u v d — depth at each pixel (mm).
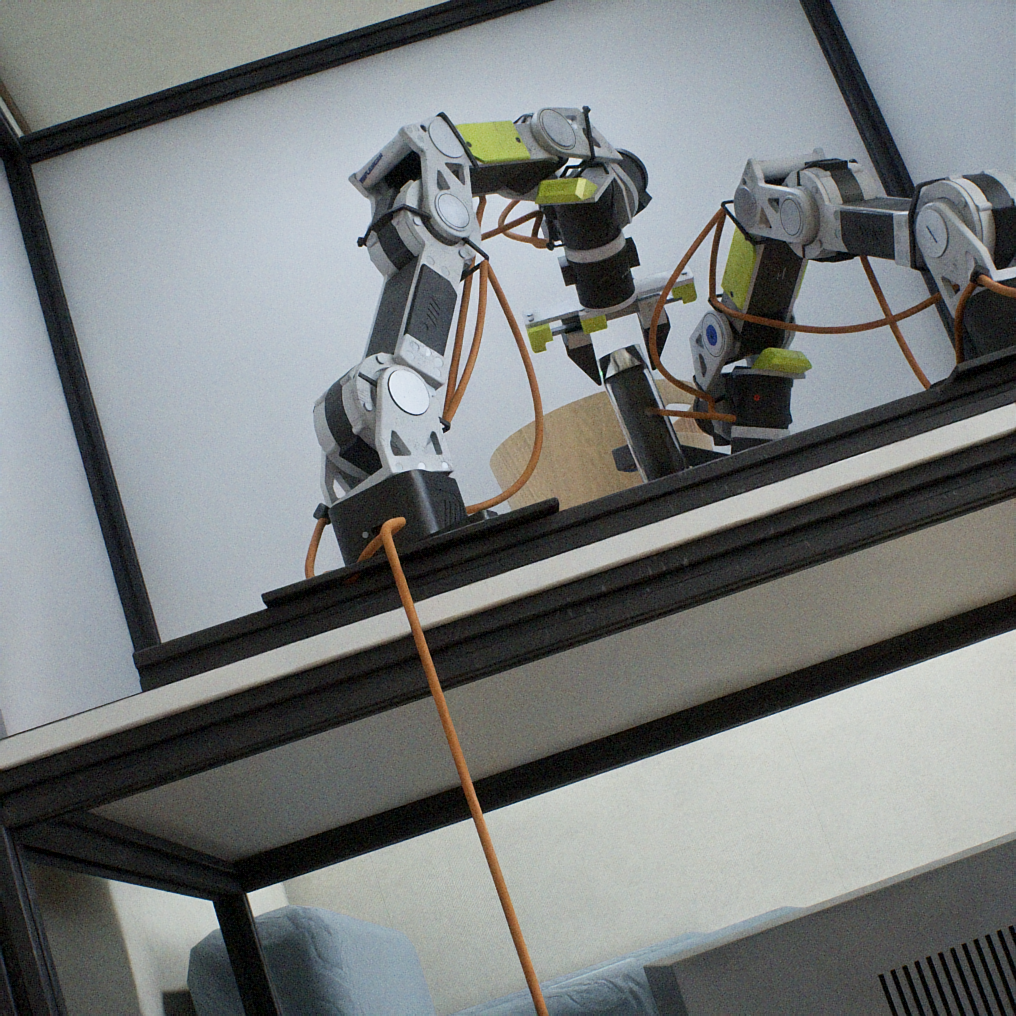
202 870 1762
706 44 2237
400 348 1226
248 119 2222
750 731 3531
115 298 2160
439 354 1249
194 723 1082
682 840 3475
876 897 1282
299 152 2208
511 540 1110
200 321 2149
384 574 1106
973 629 1978
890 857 3457
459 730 1544
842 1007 1262
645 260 2157
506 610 1096
